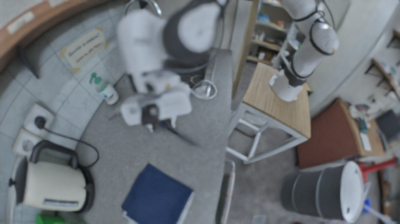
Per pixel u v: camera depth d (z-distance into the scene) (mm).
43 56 117
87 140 315
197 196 246
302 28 251
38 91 129
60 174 141
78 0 85
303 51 272
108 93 355
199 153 309
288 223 664
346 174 319
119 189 240
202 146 321
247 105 465
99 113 384
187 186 257
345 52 510
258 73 570
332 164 544
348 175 309
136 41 168
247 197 900
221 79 478
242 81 1793
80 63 262
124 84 471
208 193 250
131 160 291
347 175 312
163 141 328
